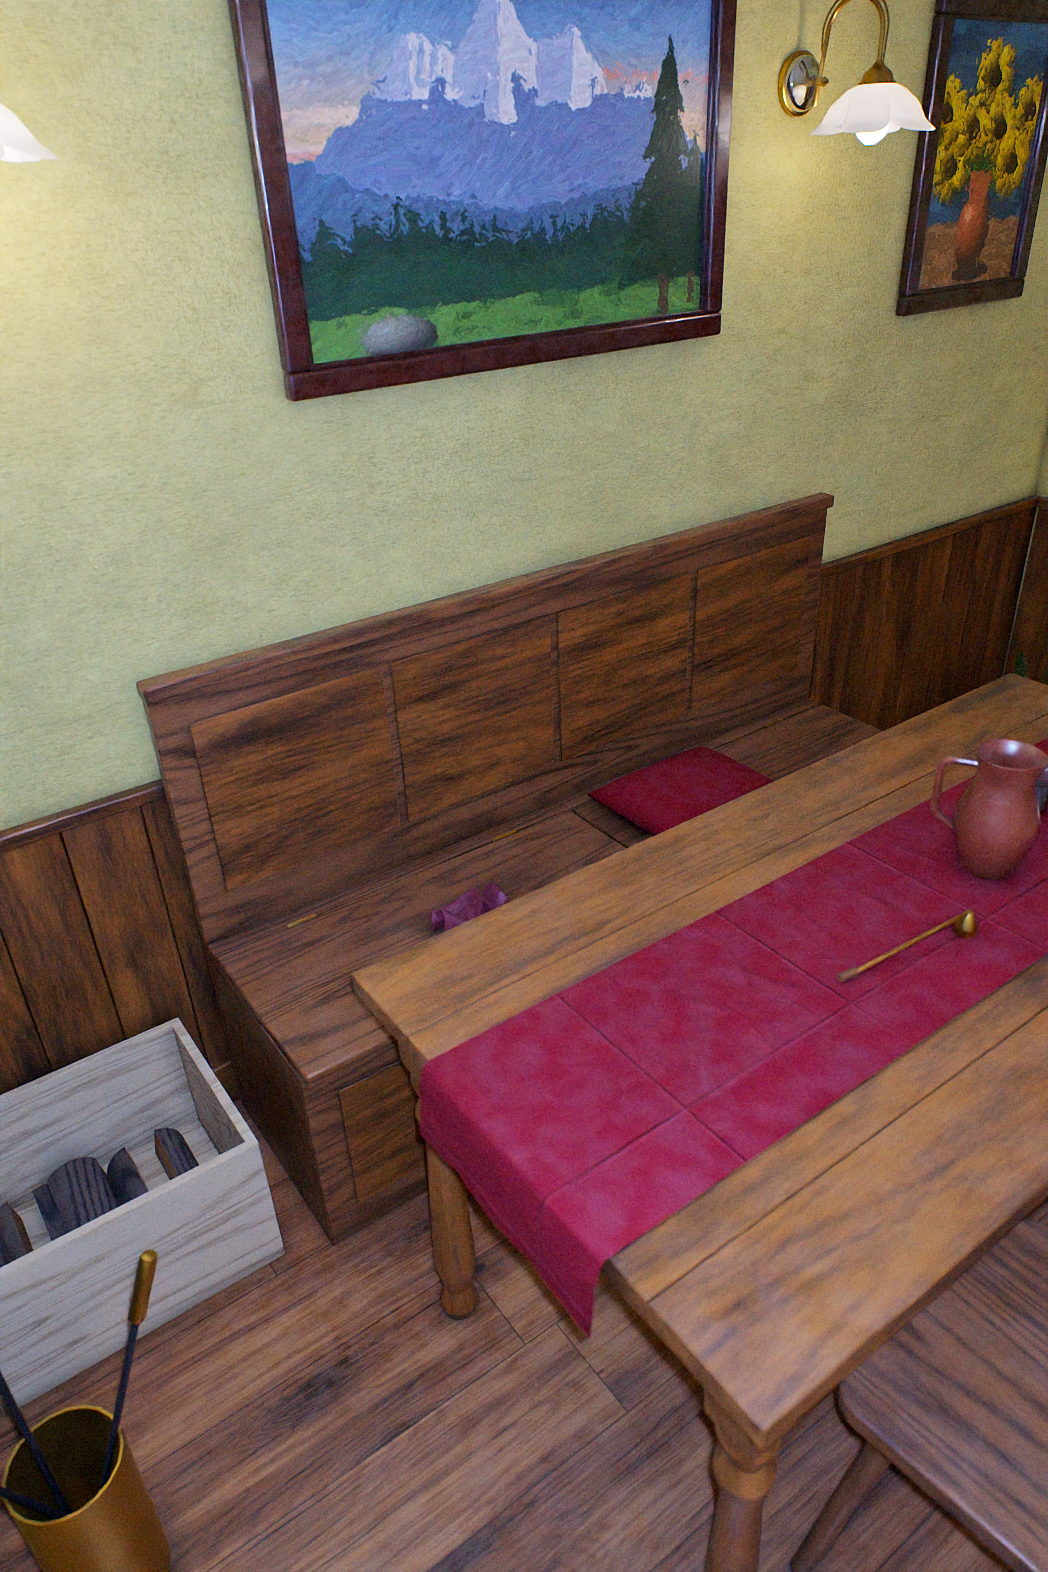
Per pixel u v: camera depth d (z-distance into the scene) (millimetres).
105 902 1951
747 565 2525
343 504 1934
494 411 2041
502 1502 1609
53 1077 1989
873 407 2679
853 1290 1074
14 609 1675
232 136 1590
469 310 1914
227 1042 2211
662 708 2549
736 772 2401
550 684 2305
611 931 1584
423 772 2195
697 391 2319
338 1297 1911
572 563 2230
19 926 1871
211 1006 2186
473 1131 1280
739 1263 1104
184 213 1594
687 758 2469
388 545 2022
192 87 1535
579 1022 1414
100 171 1510
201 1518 1605
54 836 1843
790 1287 1079
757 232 2242
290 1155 2059
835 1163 1211
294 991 1931
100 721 1828
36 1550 1374
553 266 1978
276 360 1760
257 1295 1920
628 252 2061
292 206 1658
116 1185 2061
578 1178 1198
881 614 3024
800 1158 1216
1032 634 3415
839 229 2374
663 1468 1643
